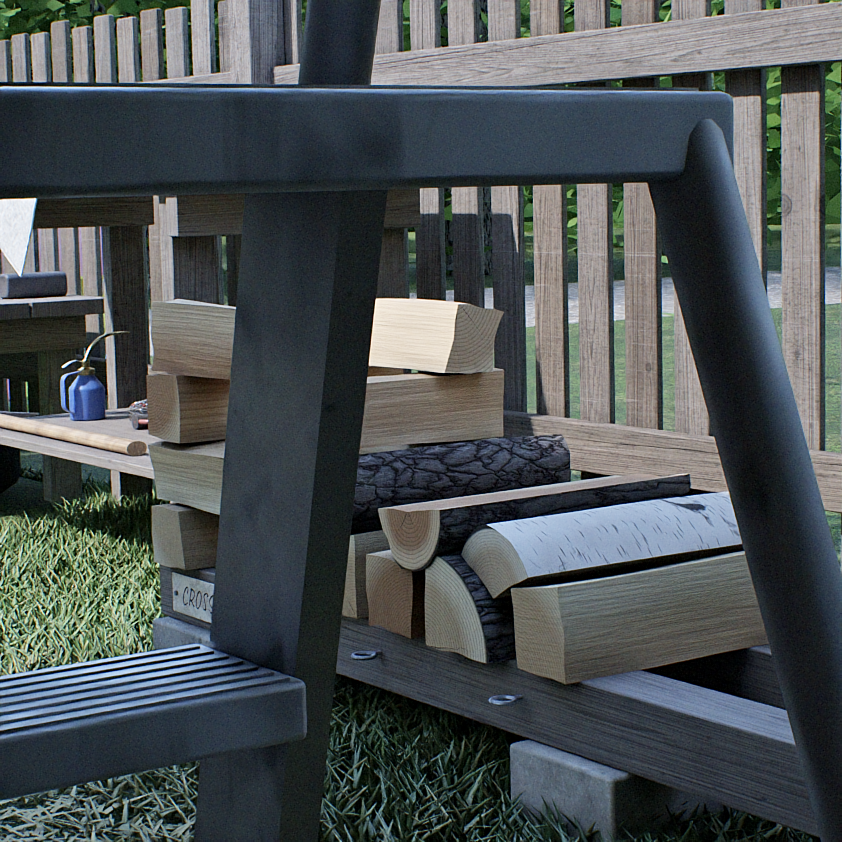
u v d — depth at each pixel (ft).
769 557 1.624
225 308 9.599
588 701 7.624
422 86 1.523
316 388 2.281
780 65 10.159
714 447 10.779
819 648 1.610
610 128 1.596
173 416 9.995
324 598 2.395
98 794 8.830
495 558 7.964
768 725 6.983
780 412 1.629
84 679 2.399
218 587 2.542
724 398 1.636
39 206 14.717
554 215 11.919
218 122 1.398
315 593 2.383
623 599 7.769
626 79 11.228
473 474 9.240
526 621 7.803
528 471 9.414
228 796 2.602
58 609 11.933
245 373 2.408
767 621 1.637
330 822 7.627
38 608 11.777
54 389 16.404
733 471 1.638
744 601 8.112
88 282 17.089
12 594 12.503
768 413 1.625
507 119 1.538
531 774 7.819
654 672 8.611
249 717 2.346
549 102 1.559
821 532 1.626
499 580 7.949
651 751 7.350
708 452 10.820
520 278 12.255
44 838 7.898
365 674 8.890
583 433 11.668
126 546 13.608
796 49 10.049
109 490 15.973
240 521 2.470
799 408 10.420
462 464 9.212
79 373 14.605
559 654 7.632
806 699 1.615
